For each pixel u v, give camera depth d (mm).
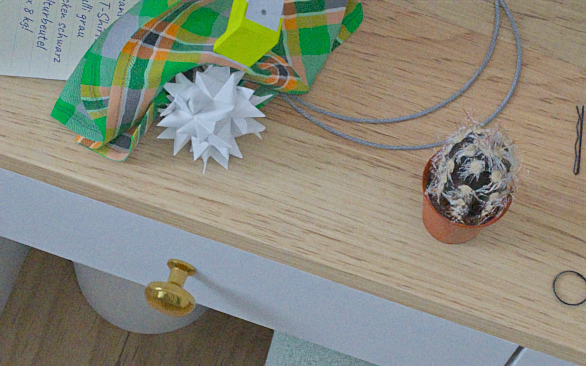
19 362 1698
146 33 932
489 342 993
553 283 968
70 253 1086
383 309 1000
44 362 1701
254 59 810
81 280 1674
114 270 1089
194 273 1040
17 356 1701
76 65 992
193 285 1067
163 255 1036
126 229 1017
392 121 1002
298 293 1021
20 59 992
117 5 1012
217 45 807
